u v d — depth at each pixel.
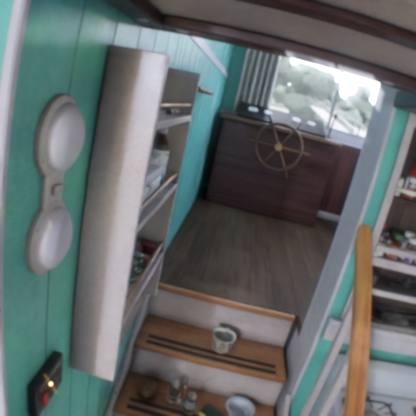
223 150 3.274
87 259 0.776
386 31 0.425
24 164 0.485
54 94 0.515
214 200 3.401
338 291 1.388
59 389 0.821
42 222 0.551
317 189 3.264
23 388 0.617
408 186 1.314
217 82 2.781
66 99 0.530
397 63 0.635
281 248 2.661
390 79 0.713
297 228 3.217
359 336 1.085
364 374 1.022
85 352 0.844
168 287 1.812
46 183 0.544
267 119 3.265
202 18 0.706
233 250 2.435
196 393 1.675
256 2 0.462
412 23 0.391
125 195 0.729
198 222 2.805
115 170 0.718
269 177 3.288
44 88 0.483
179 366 1.680
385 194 1.267
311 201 3.299
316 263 2.528
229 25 0.719
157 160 1.014
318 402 1.467
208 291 1.856
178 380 1.703
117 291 0.788
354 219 1.362
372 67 0.711
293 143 3.186
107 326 0.816
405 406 1.319
